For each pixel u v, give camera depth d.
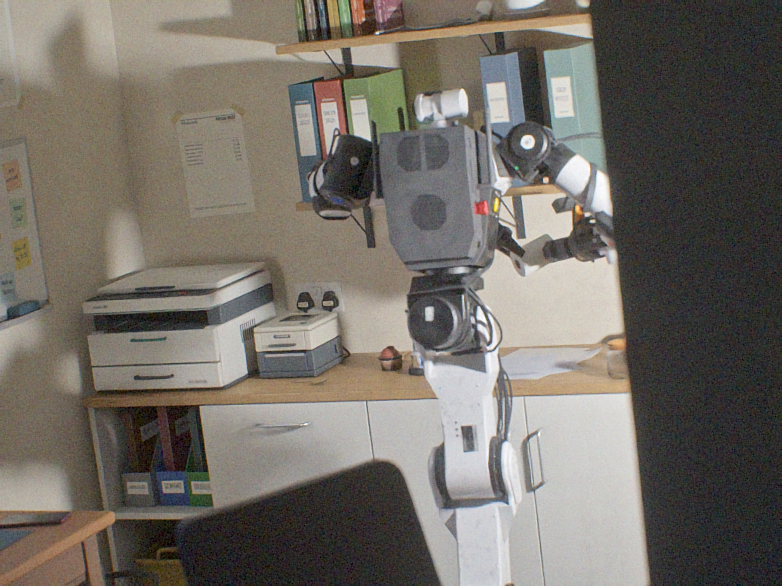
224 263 5.918
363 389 5.295
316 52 5.678
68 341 5.619
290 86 5.457
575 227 4.888
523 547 5.192
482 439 4.747
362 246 5.741
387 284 5.734
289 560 3.043
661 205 2.477
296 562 3.049
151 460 5.798
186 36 5.822
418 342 4.531
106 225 5.831
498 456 4.755
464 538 4.812
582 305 5.526
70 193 5.663
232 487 5.484
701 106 2.436
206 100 5.838
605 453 5.057
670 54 2.437
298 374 5.532
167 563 5.658
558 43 5.408
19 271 5.390
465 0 5.483
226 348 5.511
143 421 5.769
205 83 5.828
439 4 5.513
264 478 5.440
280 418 5.386
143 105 5.919
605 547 5.106
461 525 4.817
